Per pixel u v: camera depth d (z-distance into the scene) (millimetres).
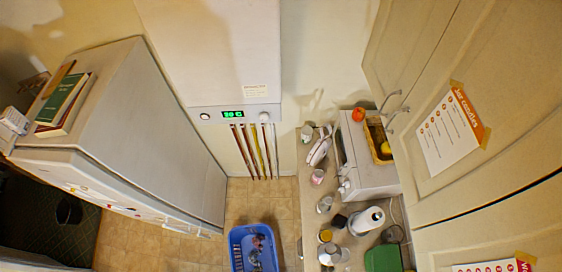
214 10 437
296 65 949
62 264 1297
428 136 477
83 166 426
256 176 2141
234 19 464
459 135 363
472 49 308
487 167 283
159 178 855
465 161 348
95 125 484
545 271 121
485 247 261
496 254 229
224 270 1608
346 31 793
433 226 430
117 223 1749
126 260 1543
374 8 695
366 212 856
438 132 436
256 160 1819
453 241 349
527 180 193
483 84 289
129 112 660
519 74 206
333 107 1227
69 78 488
